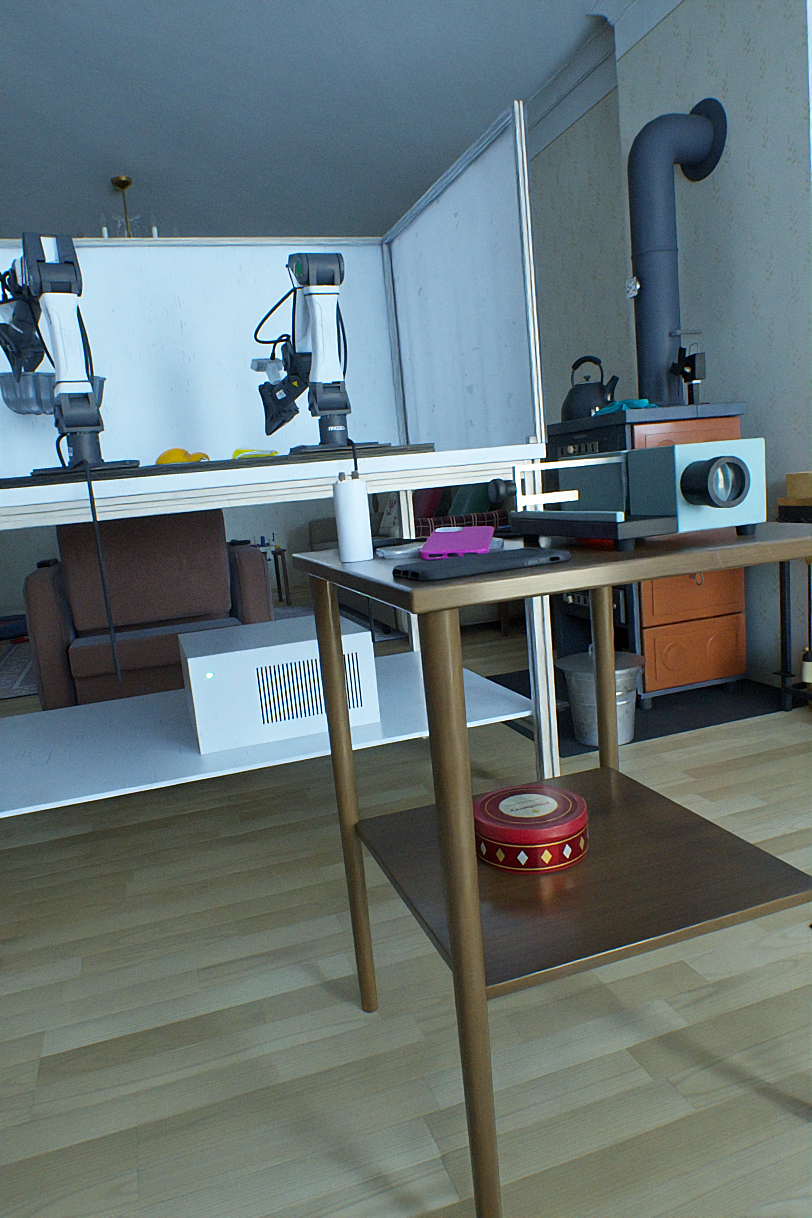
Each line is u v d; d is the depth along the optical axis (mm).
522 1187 929
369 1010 1268
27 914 1683
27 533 6021
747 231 2617
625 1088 1064
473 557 790
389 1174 964
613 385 2786
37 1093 1153
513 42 3316
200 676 1858
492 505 4514
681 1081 1066
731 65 2575
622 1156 958
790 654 2489
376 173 4612
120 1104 1118
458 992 775
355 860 1225
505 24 3174
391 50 3293
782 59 2384
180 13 2897
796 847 1662
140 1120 1086
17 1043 1268
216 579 2925
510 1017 1227
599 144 3503
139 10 2854
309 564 1069
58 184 4321
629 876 984
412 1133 1023
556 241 3946
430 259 2337
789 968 1277
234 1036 1242
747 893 920
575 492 880
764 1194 888
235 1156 1012
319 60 3319
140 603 2861
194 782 2388
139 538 2802
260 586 3029
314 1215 917
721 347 2808
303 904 1624
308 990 1341
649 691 2630
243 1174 983
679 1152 955
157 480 1594
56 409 1601
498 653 3713
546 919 908
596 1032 1176
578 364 2883
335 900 1628
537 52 3414
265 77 3415
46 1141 1062
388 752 2494
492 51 3374
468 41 3277
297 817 2062
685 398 3026
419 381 2553
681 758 2215
